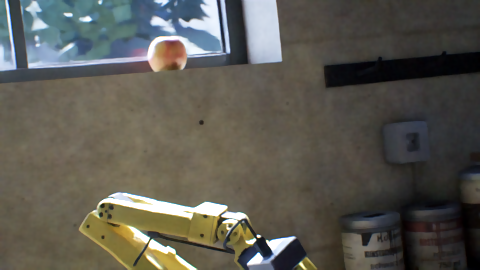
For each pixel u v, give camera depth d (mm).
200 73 1289
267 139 1333
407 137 1400
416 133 1396
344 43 1391
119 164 1236
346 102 1391
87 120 1218
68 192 1206
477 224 1362
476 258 1371
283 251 737
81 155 1214
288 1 1351
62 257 1201
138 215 811
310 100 1365
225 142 1304
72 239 1207
